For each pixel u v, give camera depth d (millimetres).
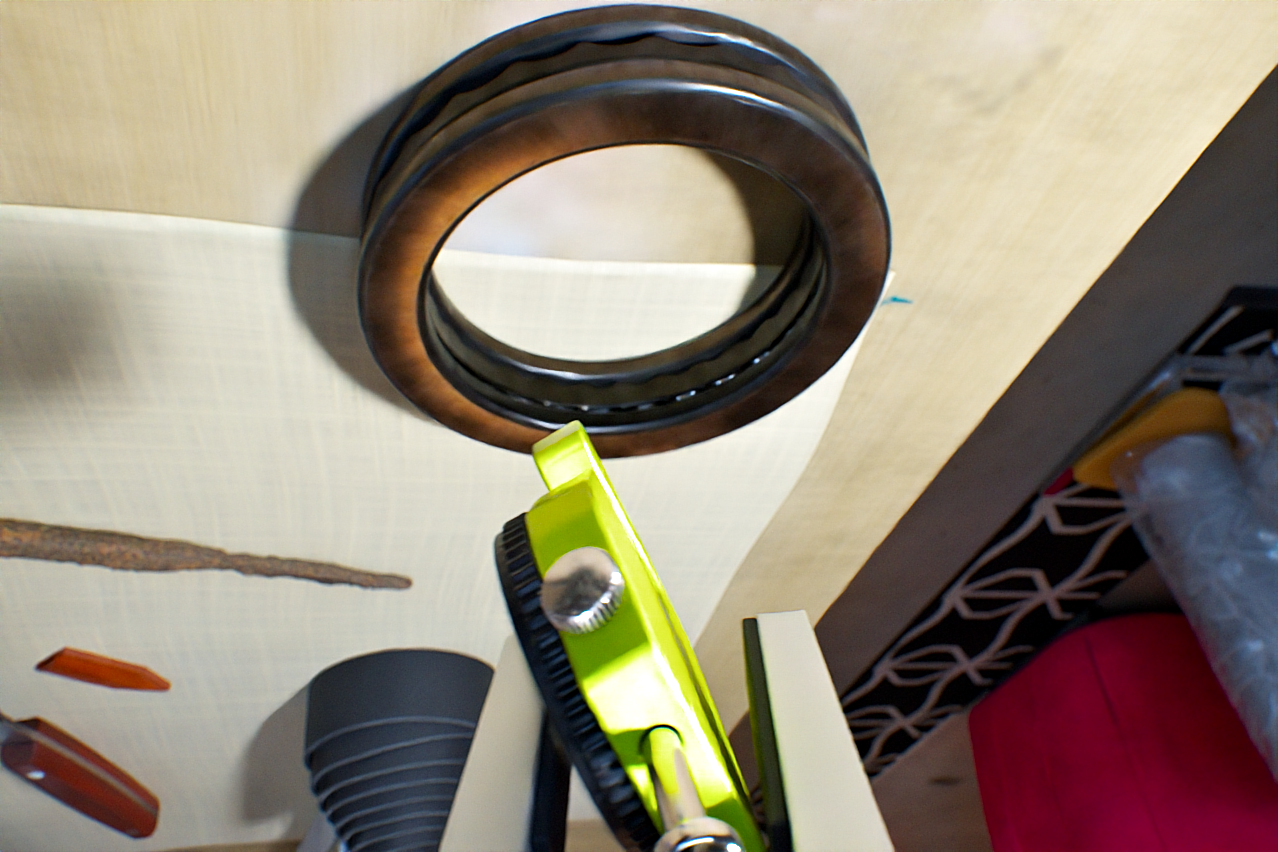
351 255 284
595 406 321
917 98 264
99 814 546
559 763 119
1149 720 2711
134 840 647
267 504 376
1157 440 2158
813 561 459
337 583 414
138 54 232
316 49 235
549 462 160
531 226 283
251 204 268
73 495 359
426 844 470
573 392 322
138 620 433
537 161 232
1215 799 2595
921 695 3342
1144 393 2063
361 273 253
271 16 228
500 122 223
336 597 437
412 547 411
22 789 560
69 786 511
